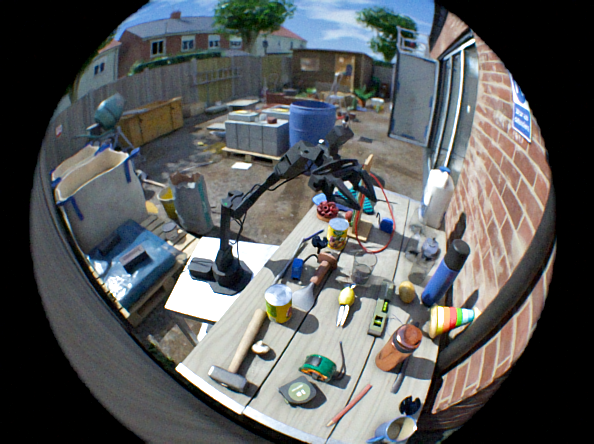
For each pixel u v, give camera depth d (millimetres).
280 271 849
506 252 494
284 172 623
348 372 553
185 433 172
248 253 1177
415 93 3873
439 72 3349
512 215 497
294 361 585
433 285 663
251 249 1200
